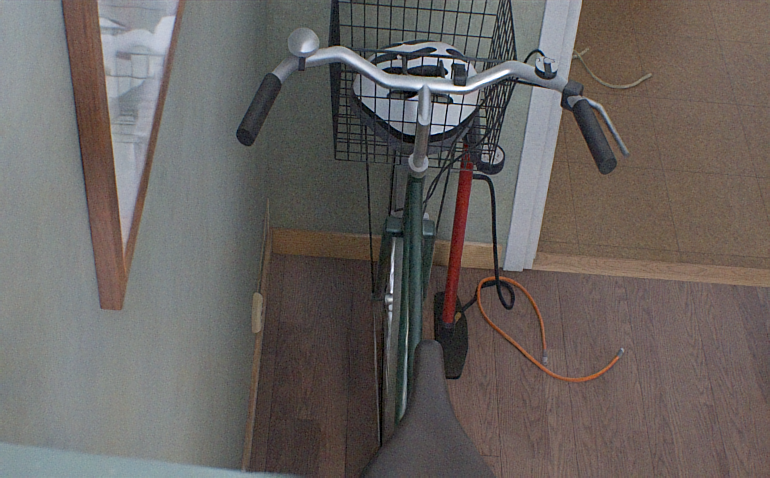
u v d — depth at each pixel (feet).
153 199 4.126
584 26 12.924
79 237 3.007
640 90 12.281
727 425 9.561
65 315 2.896
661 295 10.426
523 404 9.521
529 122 9.461
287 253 10.344
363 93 7.302
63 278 2.856
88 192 3.040
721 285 10.568
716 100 12.282
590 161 11.496
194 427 5.643
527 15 8.904
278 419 9.221
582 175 11.355
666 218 11.068
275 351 9.652
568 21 8.929
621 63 12.551
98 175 3.006
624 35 12.880
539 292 10.324
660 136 11.830
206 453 6.225
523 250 10.302
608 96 12.171
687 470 9.242
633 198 11.207
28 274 2.537
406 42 7.438
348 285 10.186
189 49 4.843
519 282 10.381
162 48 3.848
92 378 3.249
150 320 4.188
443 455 4.834
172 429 4.887
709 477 9.217
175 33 4.036
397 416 7.127
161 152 4.251
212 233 6.005
